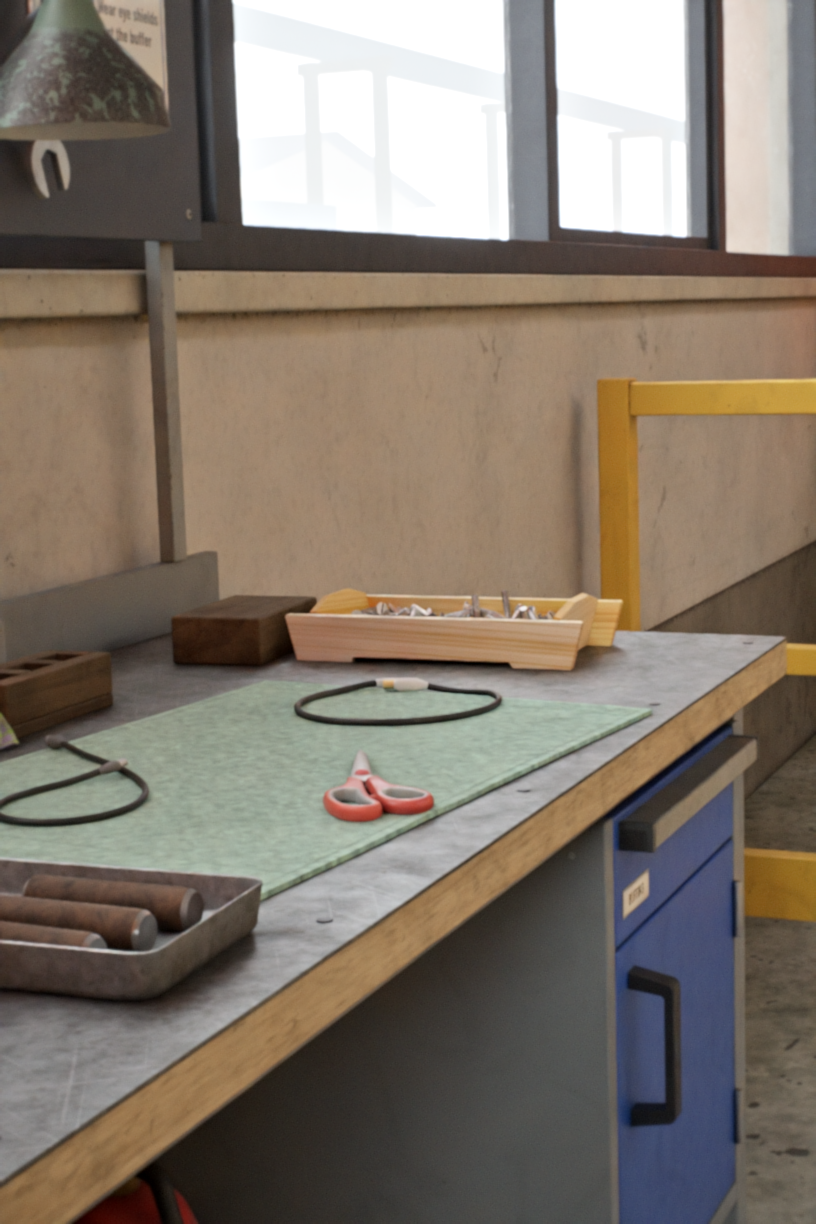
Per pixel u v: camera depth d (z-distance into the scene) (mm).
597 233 3905
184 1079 990
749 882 3765
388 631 2068
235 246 2526
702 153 4612
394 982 1813
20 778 1583
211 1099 1016
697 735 1839
